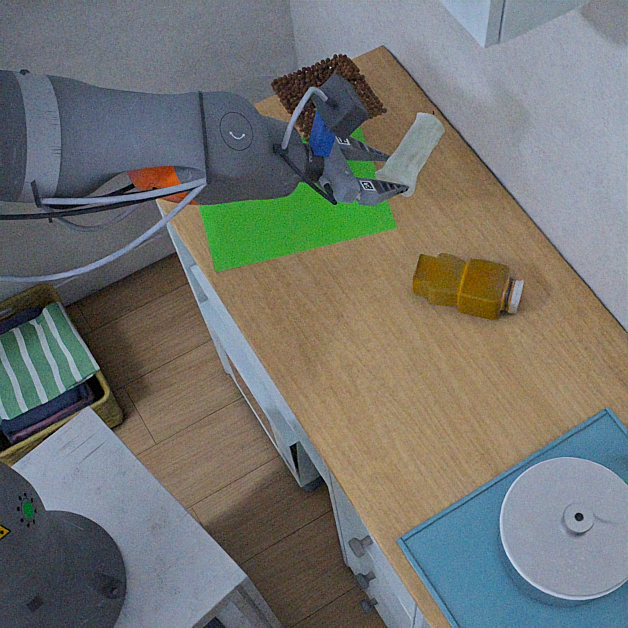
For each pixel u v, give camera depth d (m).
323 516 2.137
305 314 1.395
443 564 1.229
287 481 2.173
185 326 2.350
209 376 2.290
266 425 2.098
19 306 2.216
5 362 2.118
